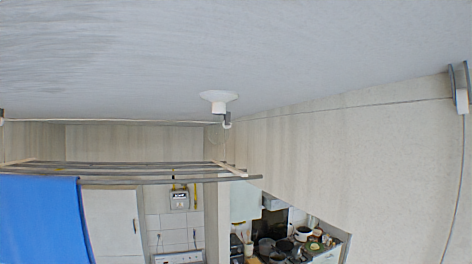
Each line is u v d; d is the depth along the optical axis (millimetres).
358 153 355
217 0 127
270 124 705
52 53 166
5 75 181
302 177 529
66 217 395
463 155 149
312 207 481
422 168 225
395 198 268
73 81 287
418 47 146
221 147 1316
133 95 453
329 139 435
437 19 93
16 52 133
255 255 1986
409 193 243
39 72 210
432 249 185
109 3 111
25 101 376
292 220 2470
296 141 559
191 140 1919
